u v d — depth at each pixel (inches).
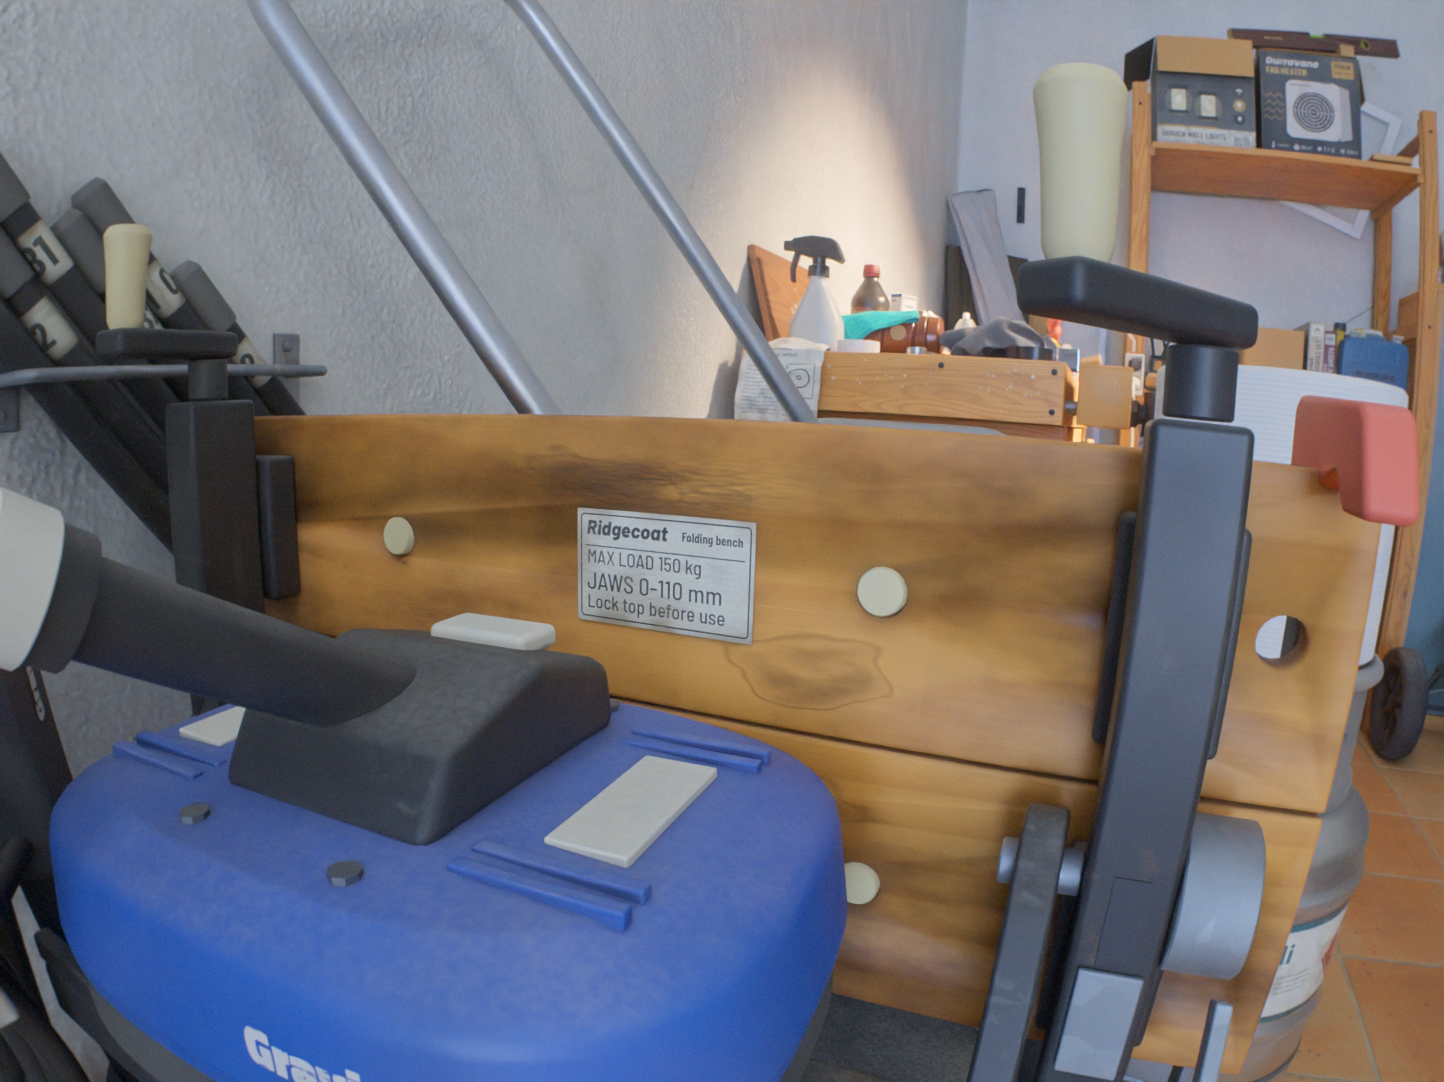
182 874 7.23
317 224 22.80
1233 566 8.63
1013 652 12.33
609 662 15.12
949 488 12.22
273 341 22.18
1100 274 7.41
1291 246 94.00
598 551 14.71
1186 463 8.62
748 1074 7.22
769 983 7.55
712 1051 6.83
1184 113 81.36
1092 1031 10.13
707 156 44.53
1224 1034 8.91
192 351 14.71
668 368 44.16
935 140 94.72
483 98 28.17
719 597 13.98
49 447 16.42
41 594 5.51
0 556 5.20
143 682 19.68
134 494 17.61
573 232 34.74
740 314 28.82
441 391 29.27
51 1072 9.20
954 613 12.56
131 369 16.44
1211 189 93.01
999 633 12.36
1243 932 9.02
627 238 38.74
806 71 55.84
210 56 17.91
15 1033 9.27
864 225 72.29
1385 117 84.21
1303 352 83.79
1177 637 9.01
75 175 15.47
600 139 35.29
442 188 27.36
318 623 18.12
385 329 26.20
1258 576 10.74
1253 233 95.67
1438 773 72.80
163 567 19.94
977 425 49.41
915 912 13.78
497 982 6.43
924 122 88.92
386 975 6.38
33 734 9.41
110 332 12.97
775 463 13.18
